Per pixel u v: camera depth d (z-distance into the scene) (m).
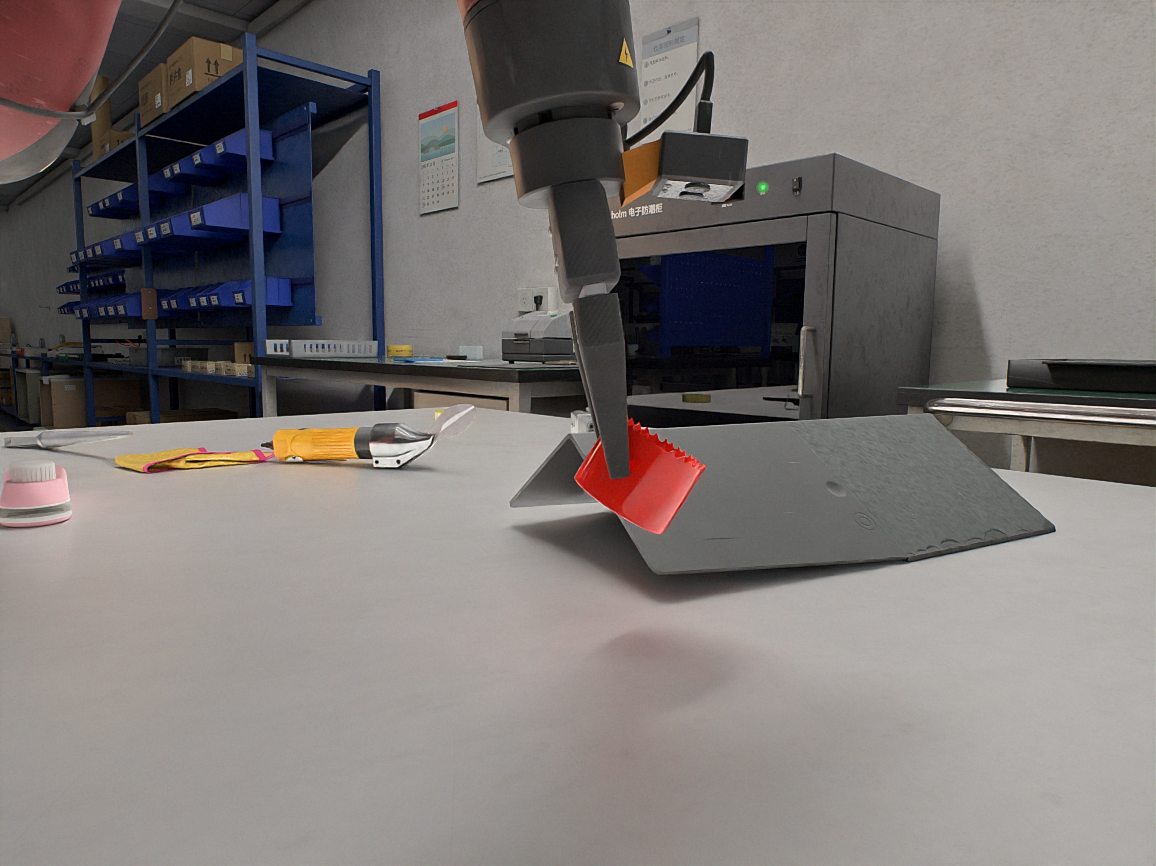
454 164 3.042
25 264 9.799
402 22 3.251
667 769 0.273
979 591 0.477
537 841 0.233
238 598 0.449
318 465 0.931
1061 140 1.565
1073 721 0.312
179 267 4.456
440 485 0.810
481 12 0.346
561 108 0.354
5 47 0.492
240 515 0.661
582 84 0.340
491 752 0.283
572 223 0.334
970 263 1.706
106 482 0.805
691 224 1.530
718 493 0.529
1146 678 0.354
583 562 0.531
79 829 0.236
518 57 0.340
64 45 0.525
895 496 0.597
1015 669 0.362
